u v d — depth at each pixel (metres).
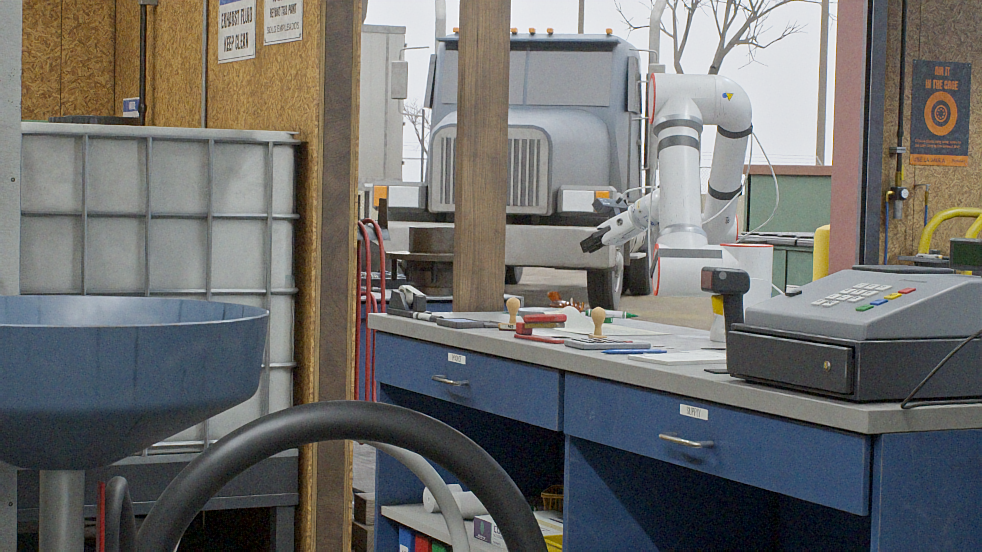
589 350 3.671
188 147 5.465
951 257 3.108
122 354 1.592
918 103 9.653
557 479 4.814
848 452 2.838
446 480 4.667
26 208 5.260
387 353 4.480
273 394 5.632
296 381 5.738
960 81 9.772
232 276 5.551
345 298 5.665
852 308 2.959
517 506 2.319
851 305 2.980
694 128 4.075
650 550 3.786
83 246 5.317
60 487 1.751
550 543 3.866
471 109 4.666
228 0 6.330
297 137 5.725
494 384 3.950
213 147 5.500
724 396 3.127
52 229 5.297
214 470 2.219
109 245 5.375
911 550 2.830
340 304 5.659
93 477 5.382
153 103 7.191
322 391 5.649
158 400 1.619
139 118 6.758
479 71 4.670
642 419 3.394
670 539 3.806
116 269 5.388
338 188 5.634
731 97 4.094
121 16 7.621
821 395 2.958
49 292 5.284
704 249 3.939
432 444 2.285
